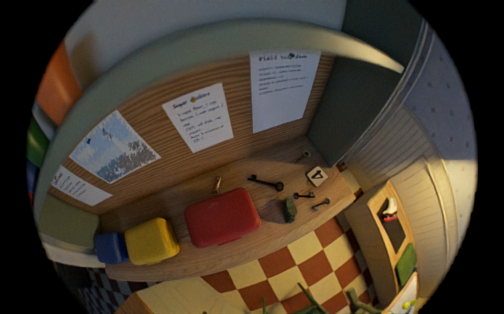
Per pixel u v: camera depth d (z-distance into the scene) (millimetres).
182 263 323
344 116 326
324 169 476
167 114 231
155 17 78
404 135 603
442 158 256
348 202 405
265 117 367
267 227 387
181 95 214
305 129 518
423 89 282
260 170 485
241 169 489
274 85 282
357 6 83
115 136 193
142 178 343
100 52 62
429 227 325
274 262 993
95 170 208
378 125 840
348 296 664
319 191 435
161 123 240
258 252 348
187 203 429
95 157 186
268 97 308
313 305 478
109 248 247
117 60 96
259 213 410
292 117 415
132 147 241
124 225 368
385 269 521
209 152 395
